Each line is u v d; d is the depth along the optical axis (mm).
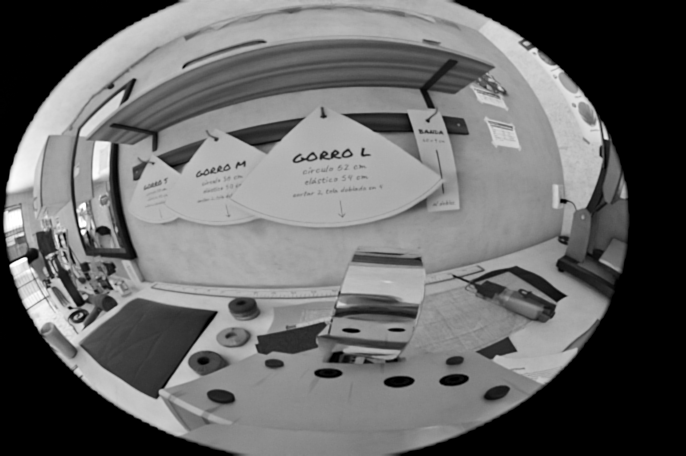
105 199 472
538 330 109
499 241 442
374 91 368
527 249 410
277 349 177
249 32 295
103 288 508
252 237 481
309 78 313
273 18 260
